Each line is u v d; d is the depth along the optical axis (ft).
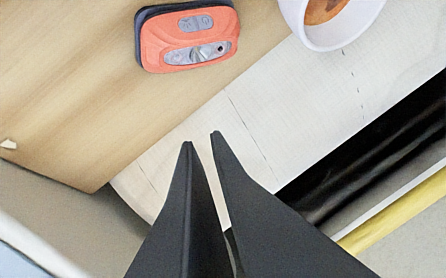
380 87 1.018
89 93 0.802
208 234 0.326
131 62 0.794
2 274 0.760
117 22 0.722
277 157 1.046
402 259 1.777
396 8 0.922
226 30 0.750
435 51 1.009
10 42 0.664
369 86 1.002
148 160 1.004
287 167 1.092
